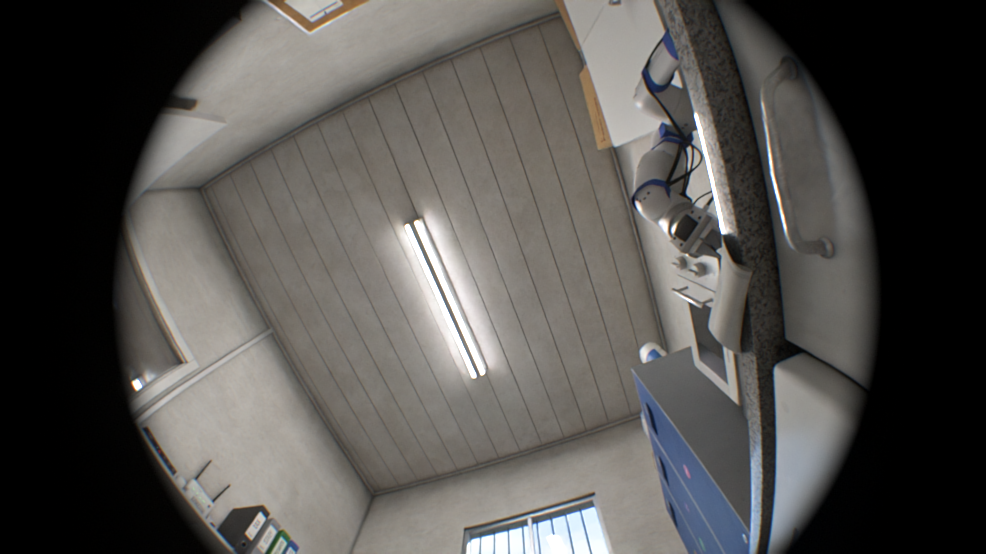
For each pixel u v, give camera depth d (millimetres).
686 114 670
